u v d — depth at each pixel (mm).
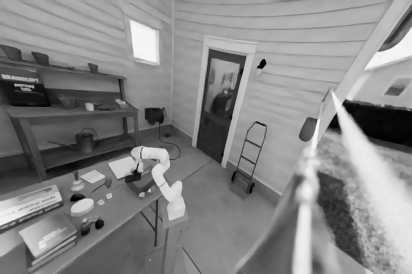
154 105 3670
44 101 2186
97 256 1707
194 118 3657
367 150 6432
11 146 2362
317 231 247
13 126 2309
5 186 2249
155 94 3594
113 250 1754
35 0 2132
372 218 3146
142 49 3172
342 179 4140
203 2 2882
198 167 3179
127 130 3258
